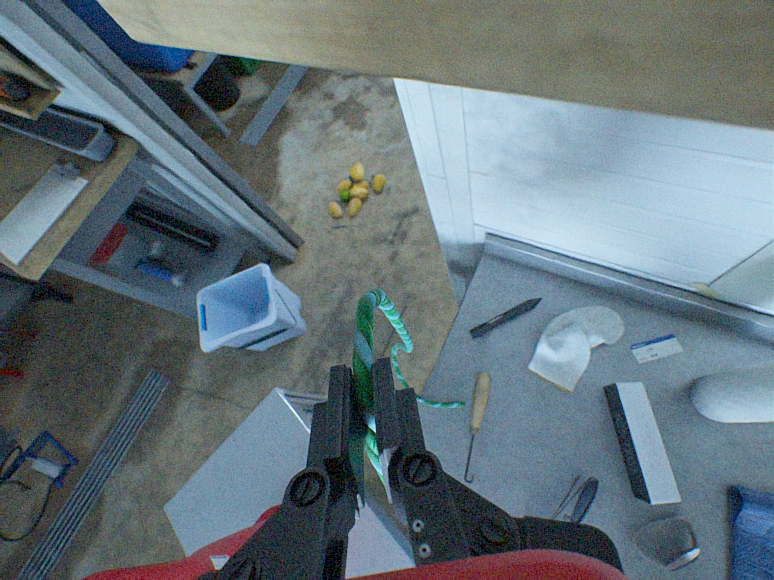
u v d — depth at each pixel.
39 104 0.924
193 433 1.613
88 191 1.045
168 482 1.556
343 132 2.086
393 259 1.692
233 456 0.712
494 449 0.546
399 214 1.778
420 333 1.527
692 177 0.347
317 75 2.339
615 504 0.487
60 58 0.834
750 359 0.510
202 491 0.701
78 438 1.753
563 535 0.084
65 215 1.028
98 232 1.180
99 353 1.920
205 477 0.710
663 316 0.557
